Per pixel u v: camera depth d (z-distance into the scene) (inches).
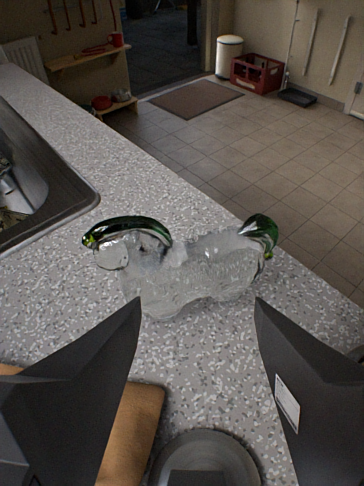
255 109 93.52
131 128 87.02
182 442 6.70
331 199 64.86
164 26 172.23
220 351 8.39
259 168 72.69
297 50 92.37
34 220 11.91
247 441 6.87
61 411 2.52
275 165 73.39
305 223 60.23
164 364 8.19
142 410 6.91
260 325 4.37
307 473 2.89
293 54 94.31
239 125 86.75
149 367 8.14
